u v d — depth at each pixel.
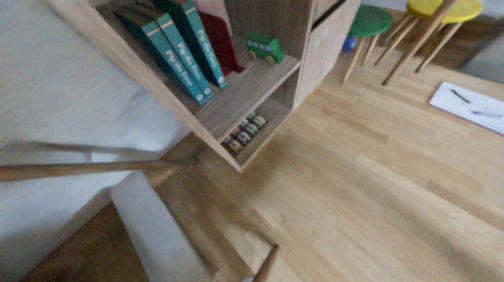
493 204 0.489
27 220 0.382
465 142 0.596
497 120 0.618
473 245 0.447
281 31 0.385
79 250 0.553
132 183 0.357
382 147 0.627
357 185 0.567
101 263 0.544
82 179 0.427
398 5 0.924
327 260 0.471
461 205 0.498
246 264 0.491
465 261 0.432
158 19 0.209
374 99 0.754
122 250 0.556
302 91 0.580
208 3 0.411
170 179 0.675
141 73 0.139
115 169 0.371
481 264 0.425
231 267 0.492
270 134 0.584
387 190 0.546
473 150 0.578
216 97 0.377
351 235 0.494
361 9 0.689
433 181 0.542
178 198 0.627
